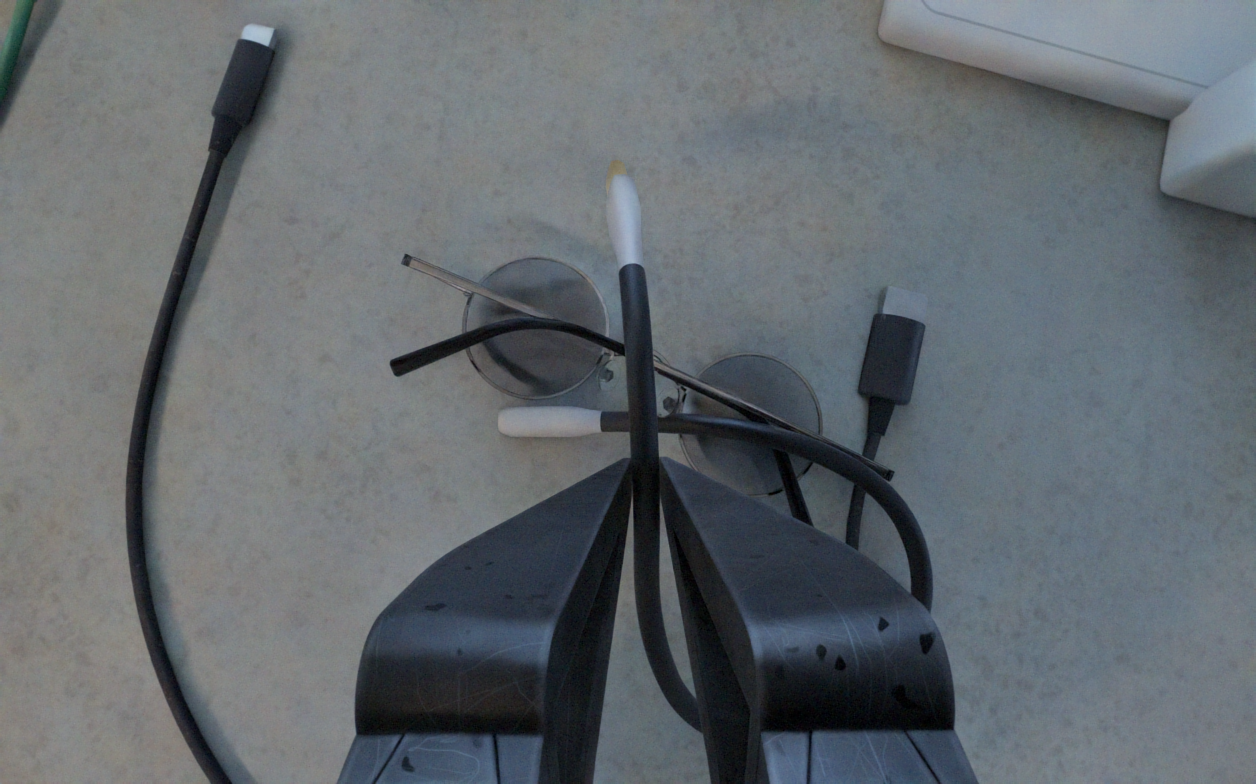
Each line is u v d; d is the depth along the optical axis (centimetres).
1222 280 20.9
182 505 18.6
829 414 19.8
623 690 18.7
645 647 15.3
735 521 10.1
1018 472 19.9
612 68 20.6
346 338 19.3
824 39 21.1
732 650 7.9
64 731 17.8
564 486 19.2
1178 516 20.0
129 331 19.0
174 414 18.8
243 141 19.8
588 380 19.6
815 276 20.2
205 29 20.1
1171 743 19.3
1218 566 19.9
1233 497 20.2
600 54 20.7
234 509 18.7
